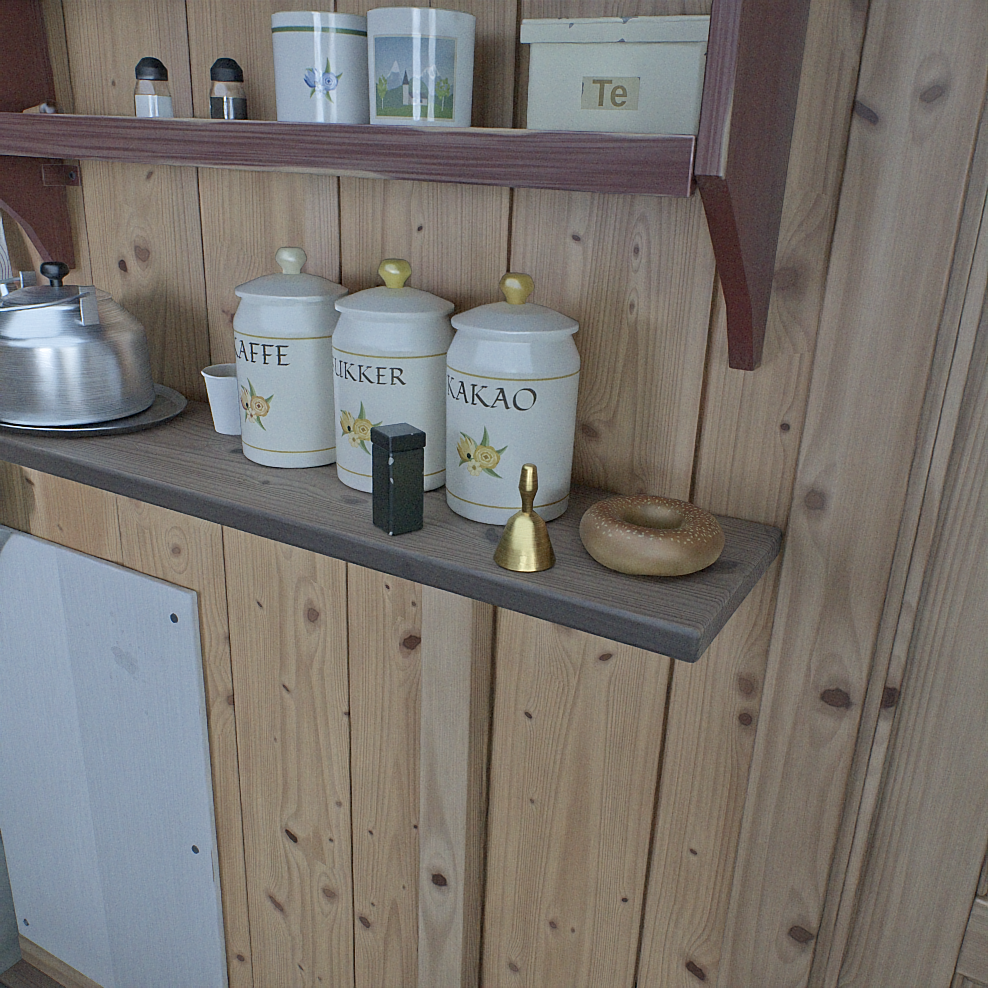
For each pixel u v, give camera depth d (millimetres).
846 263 663
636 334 772
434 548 691
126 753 1298
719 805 863
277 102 746
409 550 687
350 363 756
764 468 751
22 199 1013
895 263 647
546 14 734
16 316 904
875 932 836
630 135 577
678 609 614
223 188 944
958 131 607
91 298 911
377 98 693
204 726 1202
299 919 1233
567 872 978
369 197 862
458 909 1026
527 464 651
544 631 904
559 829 967
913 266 642
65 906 1512
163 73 825
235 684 1159
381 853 1114
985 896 785
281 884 1231
